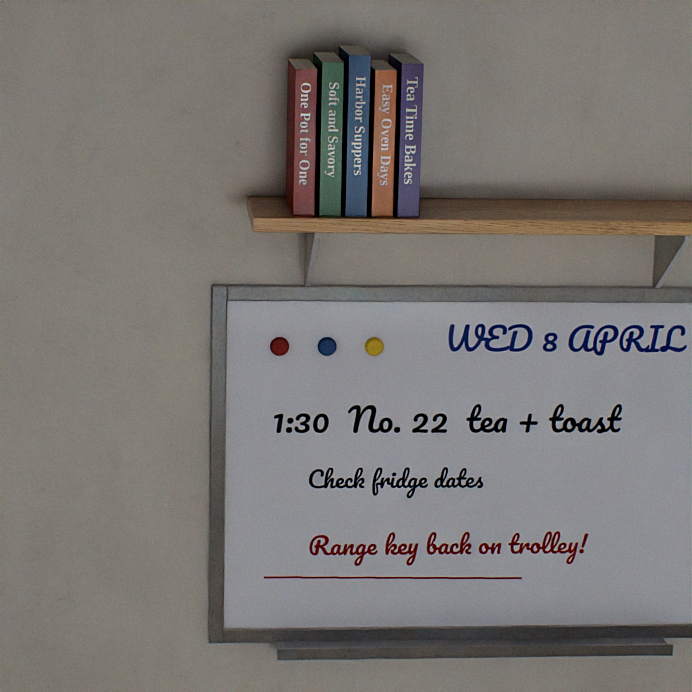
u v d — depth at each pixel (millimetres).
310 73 2733
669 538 3106
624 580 3114
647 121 2973
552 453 3059
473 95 2941
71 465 3006
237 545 3044
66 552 3035
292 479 3030
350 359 2998
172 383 2993
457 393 3024
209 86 2903
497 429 3042
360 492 3044
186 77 2897
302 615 3078
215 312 2958
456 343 3007
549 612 3114
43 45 2869
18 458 2996
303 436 3017
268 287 2958
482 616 3105
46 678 3075
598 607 3120
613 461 3070
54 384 2977
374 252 2978
